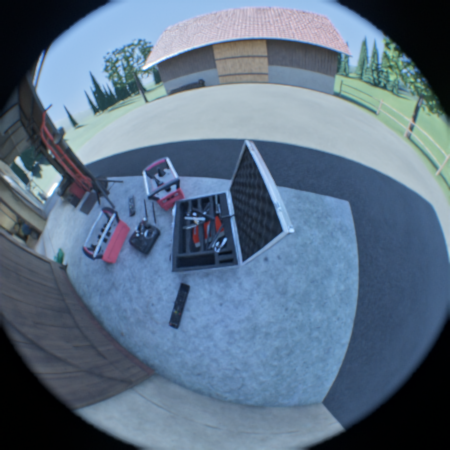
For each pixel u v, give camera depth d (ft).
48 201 7.065
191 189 2.828
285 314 1.425
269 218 1.178
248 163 1.566
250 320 1.468
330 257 1.684
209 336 1.408
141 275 1.987
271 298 1.581
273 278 1.719
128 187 3.368
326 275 1.565
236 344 1.306
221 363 1.160
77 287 1.905
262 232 1.288
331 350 0.923
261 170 1.228
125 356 1.009
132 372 0.724
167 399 0.554
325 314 1.273
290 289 1.592
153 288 1.853
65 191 4.298
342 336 0.988
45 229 3.986
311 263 1.713
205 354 1.257
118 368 0.655
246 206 1.711
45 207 6.573
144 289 1.853
